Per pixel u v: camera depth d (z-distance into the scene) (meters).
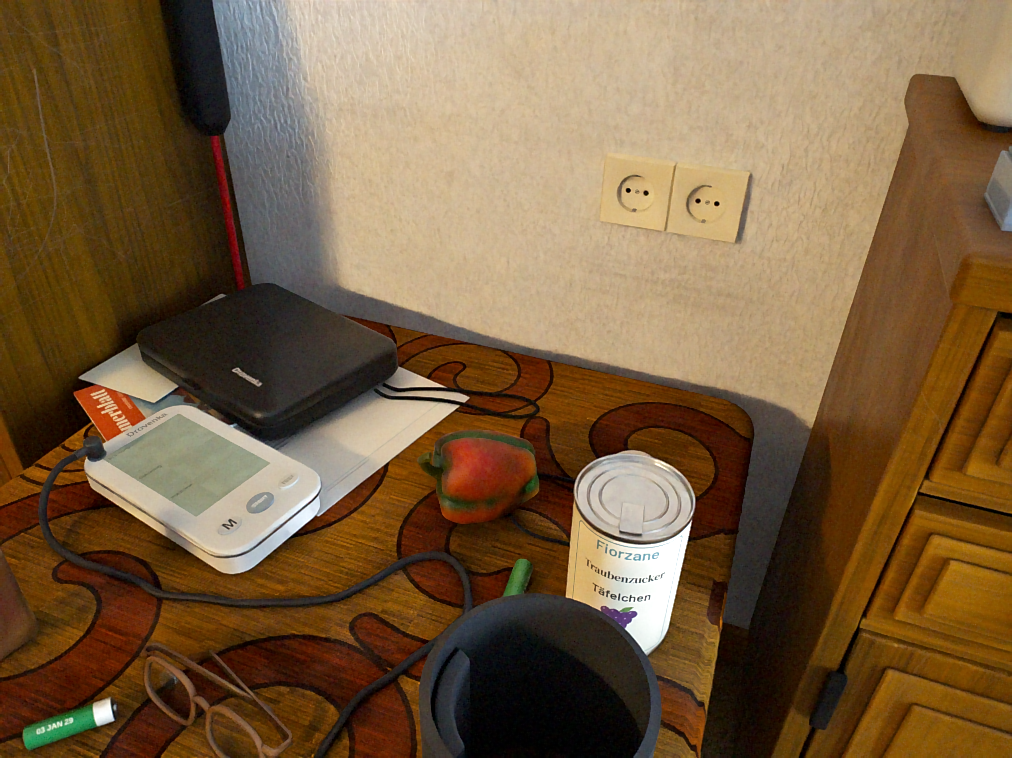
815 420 0.811
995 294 0.331
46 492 0.602
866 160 0.683
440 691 0.360
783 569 0.788
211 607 0.552
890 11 0.618
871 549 0.461
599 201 0.793
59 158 0.714
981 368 0.378
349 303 0.989
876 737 0.536
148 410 0.739
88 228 0.761
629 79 0.718
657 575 0.472
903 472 0.426
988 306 0.335
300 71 0.837
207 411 0.740
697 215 0.761
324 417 0.741
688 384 0.872
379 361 0.759
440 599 0.563
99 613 0.546
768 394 0.842
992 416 0.385
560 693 0.434
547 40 0.726
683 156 0.738
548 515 0.638
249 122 0.896
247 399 0.691
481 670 0.413
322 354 0.758
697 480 0.679
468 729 0.406
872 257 0.672
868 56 0.640
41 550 0.593
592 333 0.882
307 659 0.519
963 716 0.497
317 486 0.618
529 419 0.748
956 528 0.430
